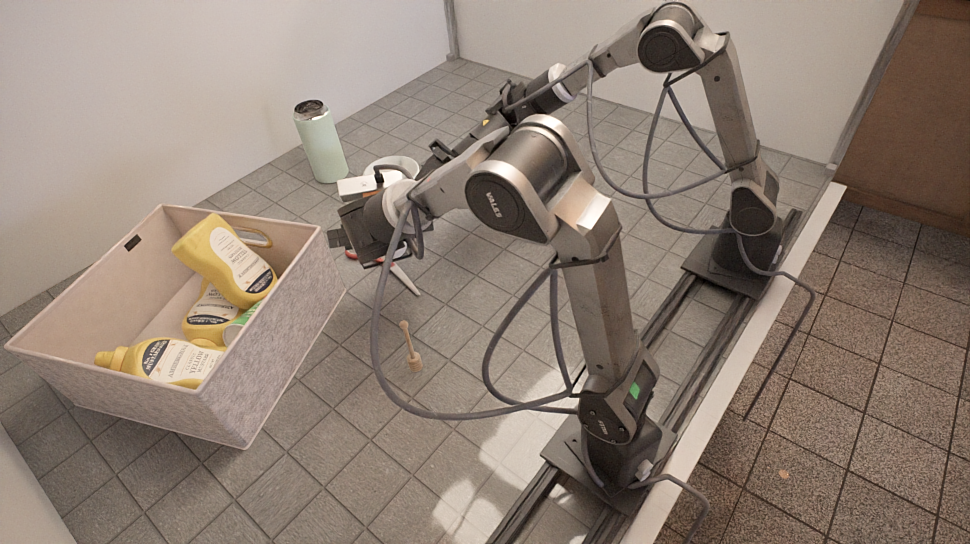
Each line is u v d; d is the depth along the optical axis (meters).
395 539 0.636
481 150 0.441
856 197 2.113
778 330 1.726
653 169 1.117
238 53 1.073
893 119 1.889
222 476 0.705
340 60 1.269
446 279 0.932
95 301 0.802
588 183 0.453
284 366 0.784
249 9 1.054
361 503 0.668
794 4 0.957
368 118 1.345
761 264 0.837
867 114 1.928
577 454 0.663
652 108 1.264
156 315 0.914
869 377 1.587
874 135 1.956
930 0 1.621
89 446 0.749
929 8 1.634
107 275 0.815
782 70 1.035
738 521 1.331
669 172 1.106
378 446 0.721
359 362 0.820
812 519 1.323
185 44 0.990
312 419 0.756
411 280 0.936
